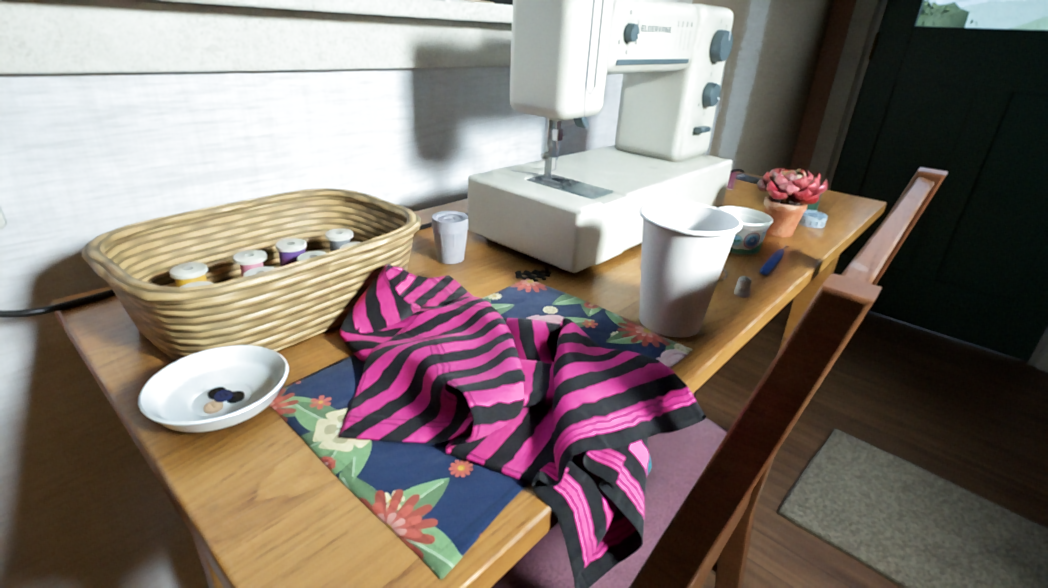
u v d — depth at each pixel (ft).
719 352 1.585
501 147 3.034
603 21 1.864
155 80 1.749
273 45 1.938
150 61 1.690
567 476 1.093
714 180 2.642
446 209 2.636
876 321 7.006
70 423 1.885
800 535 3.918
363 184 2.445
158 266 1.621
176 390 1.244
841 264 7.267
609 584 1.924
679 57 2.315
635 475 1.179
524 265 2.075
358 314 1.509
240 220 1.798
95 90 1.648
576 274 2.026
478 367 1.308
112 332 1.505
